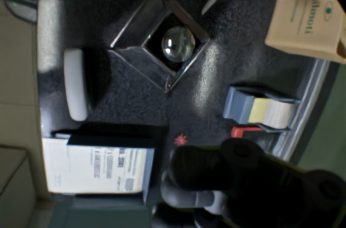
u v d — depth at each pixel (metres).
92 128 0.357
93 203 0.387
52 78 0.303
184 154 0.053
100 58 0.310
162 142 0.409
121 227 1.326
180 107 0.384
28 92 1.131
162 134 0.400
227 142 0.057
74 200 0.382
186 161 0.052
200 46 0.323
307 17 0.267
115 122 0.363
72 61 0.259
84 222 1.287
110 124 0.363
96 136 0.354
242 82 0.395
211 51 0.351
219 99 0.398
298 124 0.466
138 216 1.455
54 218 1.241
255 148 0.054
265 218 0.054
